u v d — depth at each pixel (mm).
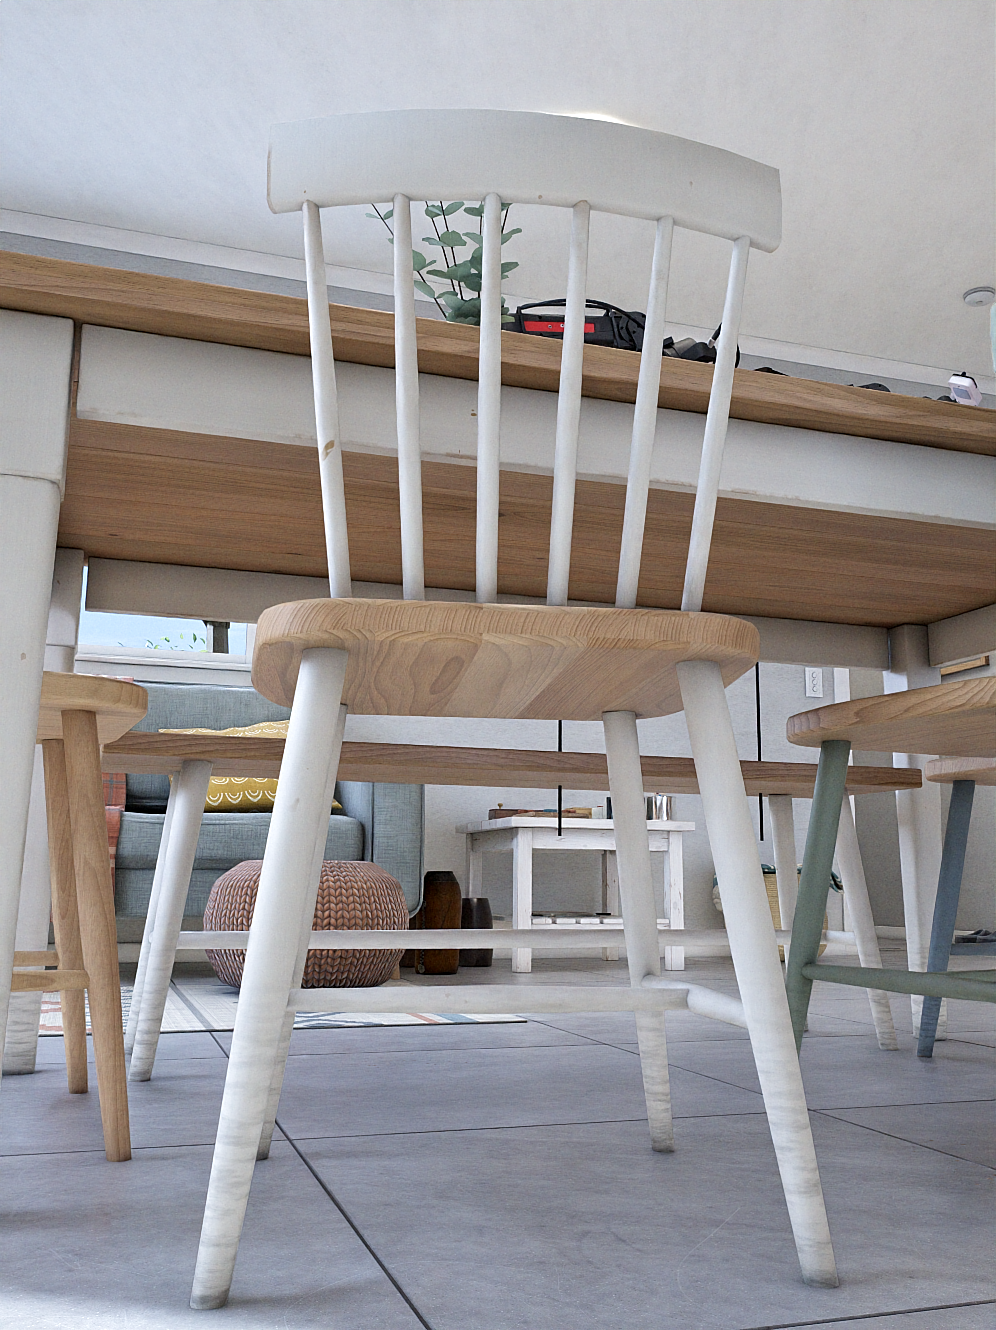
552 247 4218
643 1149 1175
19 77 3351
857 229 4084
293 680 1011
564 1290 764
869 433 1252
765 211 913
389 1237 875
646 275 4405
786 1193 798
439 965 3398
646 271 4377
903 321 4744
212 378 1047
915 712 1196
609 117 3501
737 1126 1292
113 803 3436
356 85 3371
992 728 1271
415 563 864
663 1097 1164
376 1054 1809
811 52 3220
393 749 1717
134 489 1454
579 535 1627
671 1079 1602
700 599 902
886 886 6221
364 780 1966
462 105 3454
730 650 878
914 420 1227
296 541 1669
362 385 1090
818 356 5015
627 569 884
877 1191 1021
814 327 4802
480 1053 1831
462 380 1123
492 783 2000
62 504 1514
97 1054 1124
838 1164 1119
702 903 4451
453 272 1523
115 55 3258
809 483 1228
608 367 1123
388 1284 772
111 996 1137
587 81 3345
